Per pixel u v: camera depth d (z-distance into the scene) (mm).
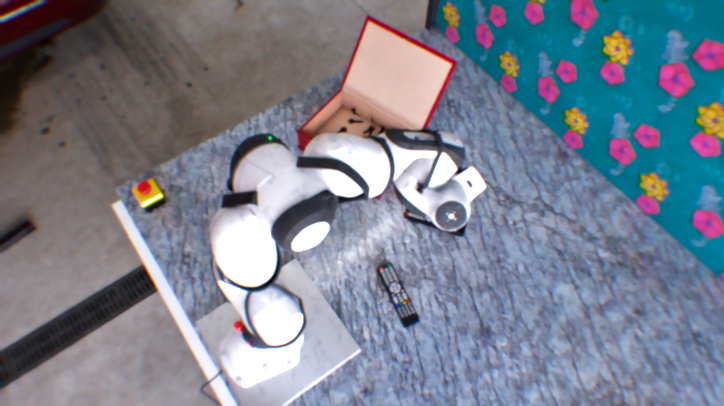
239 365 1287
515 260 1522
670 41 1252
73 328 2232
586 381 1349
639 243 1553
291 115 1794
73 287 2320
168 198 1621
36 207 2527
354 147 864
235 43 3108
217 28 3173
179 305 1449
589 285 1484
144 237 1552
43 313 2259
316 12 3252
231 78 2965
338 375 1353
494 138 1749
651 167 1493
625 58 1379
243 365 1283
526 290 1475
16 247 2418
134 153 2694
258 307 1030
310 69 3004
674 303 1458
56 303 2282
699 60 1217
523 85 1764
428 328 1418
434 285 1481
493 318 1433
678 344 1400
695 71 1238
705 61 1206
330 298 1459
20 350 2179
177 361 2159
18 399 2079
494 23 1725
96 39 3117
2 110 2834
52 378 2121
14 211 2515
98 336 2210
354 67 1695
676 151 1396
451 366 1366
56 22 2605
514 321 1429
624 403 1323
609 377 1355
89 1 2639
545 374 1358
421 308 1446
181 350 2182
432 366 1366
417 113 1629
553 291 1474
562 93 1633
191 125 2790
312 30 3169
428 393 1332
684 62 1249
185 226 1572
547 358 1379
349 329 1415
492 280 1490
